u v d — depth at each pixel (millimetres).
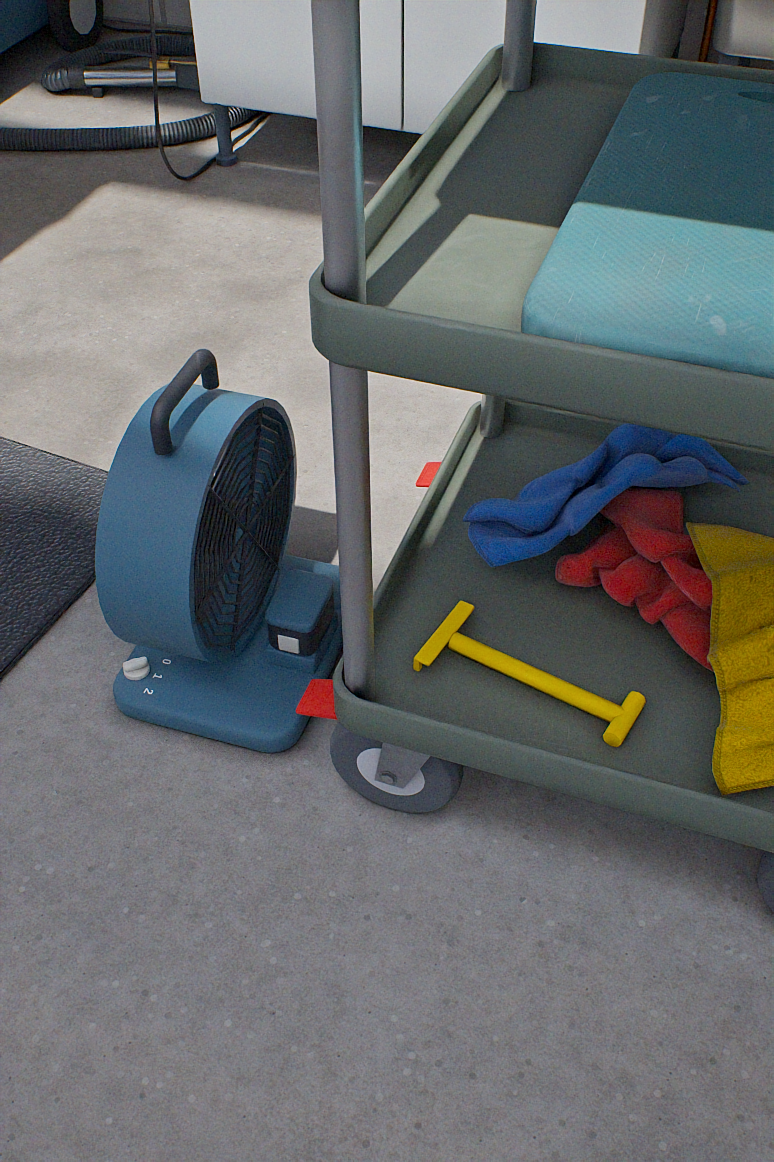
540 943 977
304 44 1809
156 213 1928
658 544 999
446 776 1004
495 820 1065
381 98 1825
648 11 1684
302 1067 903
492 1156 855
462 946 975
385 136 2140
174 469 980
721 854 1038
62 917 997
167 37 2413
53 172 2041
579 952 971
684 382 615
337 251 648
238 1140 864
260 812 1073
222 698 1131
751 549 959
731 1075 896
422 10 1712
